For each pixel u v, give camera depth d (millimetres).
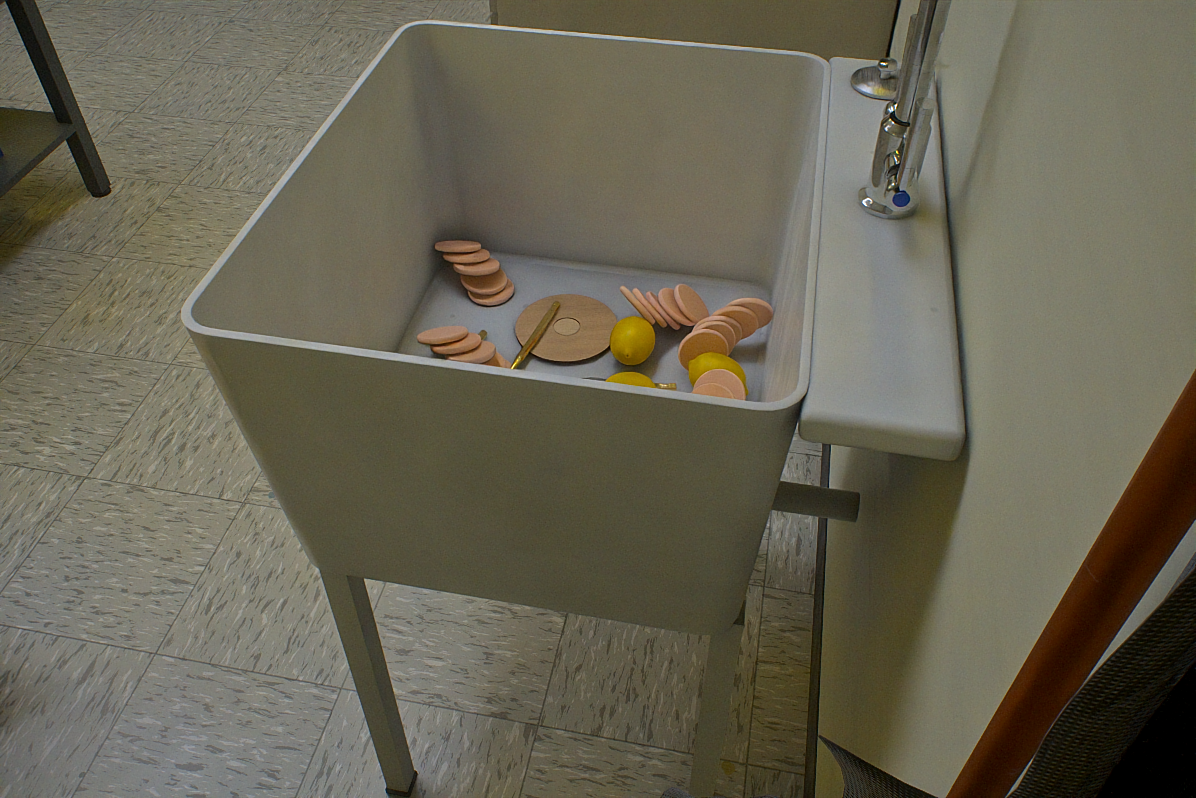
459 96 1188
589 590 924
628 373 1088
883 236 838
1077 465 470
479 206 1286
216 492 1751
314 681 1490
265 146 2578
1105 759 216
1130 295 433
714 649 984
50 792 1371
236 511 1721
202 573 1629
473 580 953
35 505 1731
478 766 1396
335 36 3032
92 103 2741
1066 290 523
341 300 1033
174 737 1427
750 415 699
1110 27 511
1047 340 545
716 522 803
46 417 1883
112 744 1420
